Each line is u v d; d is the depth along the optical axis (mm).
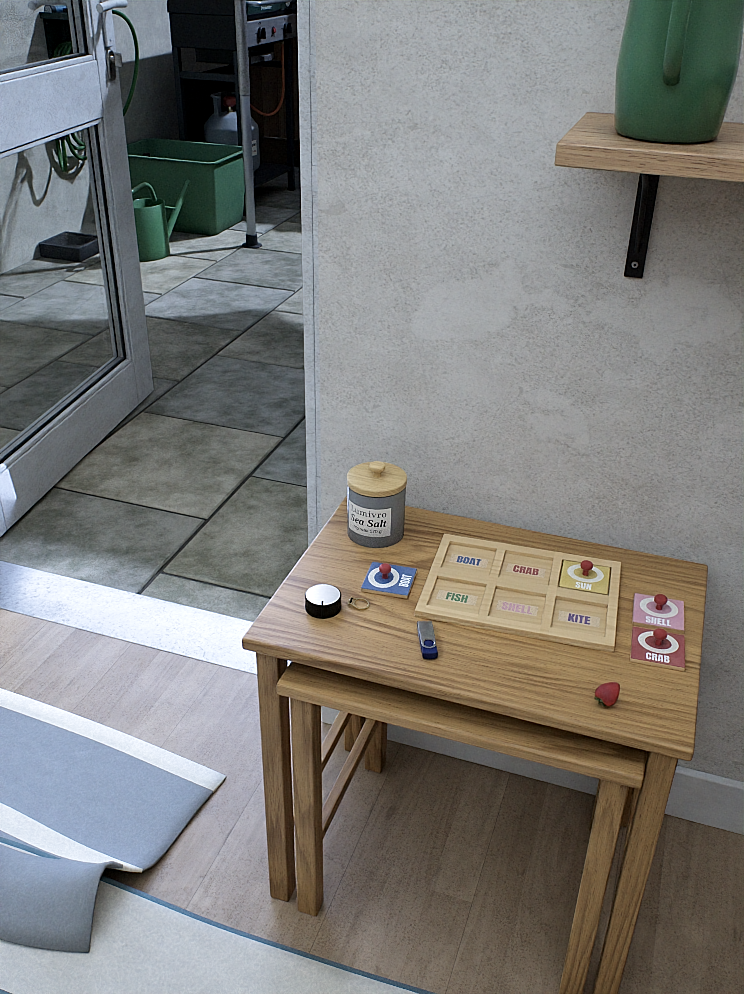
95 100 2300
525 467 1319
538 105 1086
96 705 1713
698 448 1222
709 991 1271
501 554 1267
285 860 1326
